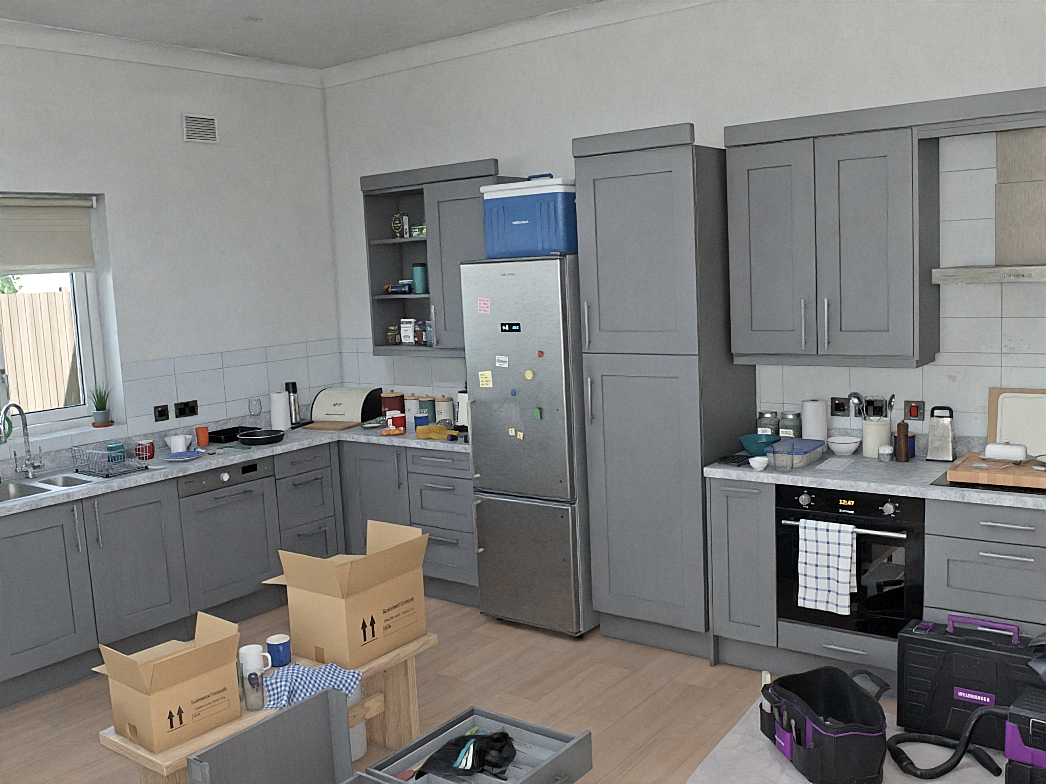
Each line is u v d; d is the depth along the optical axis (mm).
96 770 3615
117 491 4516
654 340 4280
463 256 5229
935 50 3973
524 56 5217
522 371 4612
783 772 3376
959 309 4043
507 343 4645
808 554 3898
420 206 5763
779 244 4157
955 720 3475
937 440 4153
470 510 5068
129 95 5119
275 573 5280
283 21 4864
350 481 5605
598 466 4546
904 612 3757
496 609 4907
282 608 5351
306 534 5389
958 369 4076
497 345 4684
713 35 4554
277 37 5184
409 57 5675
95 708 4159
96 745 3816
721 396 4351
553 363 4497
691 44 4628
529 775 3024
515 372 4639
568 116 5098
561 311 4438
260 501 5194
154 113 5241
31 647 4213
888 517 3750
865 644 3868
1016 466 3659
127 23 4714
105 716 4077
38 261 4871
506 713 3958
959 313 4045
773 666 4185
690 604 4338
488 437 4793
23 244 4807
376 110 5924
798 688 3633
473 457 4869
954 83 3946
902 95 4077
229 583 5050
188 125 5410
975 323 4012
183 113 5371
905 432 4074
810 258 4075
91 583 4426
